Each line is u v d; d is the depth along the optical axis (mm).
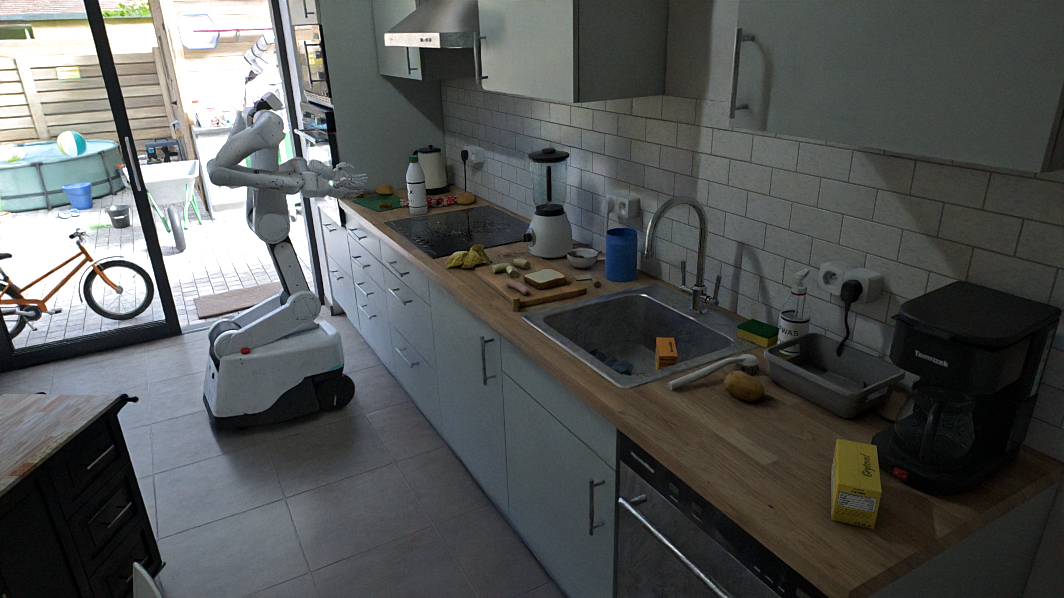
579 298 2128
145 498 2722
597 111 2373
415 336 2853
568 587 1999
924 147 1070
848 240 1597
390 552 2397
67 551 1876
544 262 2389
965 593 1254
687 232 2092
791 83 1263
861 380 1567
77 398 2051
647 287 2188
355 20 3251
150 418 3291
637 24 1933
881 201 1503
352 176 3403
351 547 2426
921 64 1047
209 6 6490
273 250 3081
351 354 3860
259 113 2817
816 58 1205
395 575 2295
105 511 2027
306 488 2747
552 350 1799
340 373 3213
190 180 5841
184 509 2651
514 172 3025
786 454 1341
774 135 1722
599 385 1619
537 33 2005
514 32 2122
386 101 3446
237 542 2470
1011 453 1262
